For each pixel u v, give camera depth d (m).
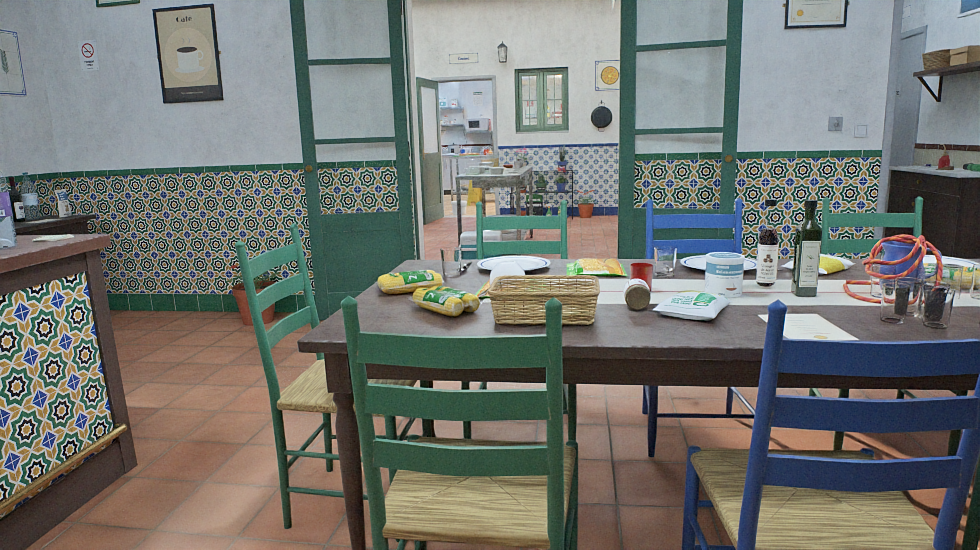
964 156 4.640
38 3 4.315
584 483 2.205
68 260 2.076
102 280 2.228
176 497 2.178
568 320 1.518
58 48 4.372
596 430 2.602
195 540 1.934
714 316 1.510
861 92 3.728
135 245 4.631
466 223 9.065
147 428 2.729
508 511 1.287
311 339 1.484
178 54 4.252
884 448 2.353
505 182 6.473
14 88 4.173
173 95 4.324
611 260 2.160
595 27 8.895
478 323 1.573
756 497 1.102
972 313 1.515
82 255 2.139
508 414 1.112
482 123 13.499
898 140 5.668
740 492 1.322
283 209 4.403
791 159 3.864
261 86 4.232
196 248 4.566
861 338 1.364
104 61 4.346
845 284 1.795
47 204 4.473
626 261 2.278
